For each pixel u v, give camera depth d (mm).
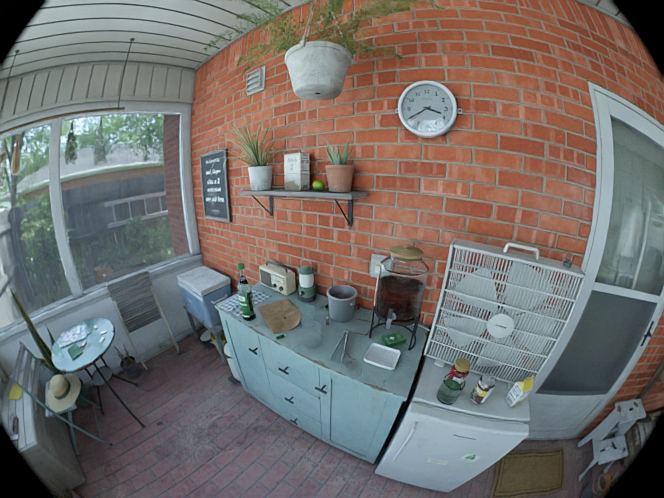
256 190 1151
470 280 674
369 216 1023
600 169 395
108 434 642
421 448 593
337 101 940
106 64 728
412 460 637
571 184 507
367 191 995
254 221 1457
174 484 559
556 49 322
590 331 514
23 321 431
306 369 860
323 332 972
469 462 488
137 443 718
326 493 722
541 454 537
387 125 860
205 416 1144
